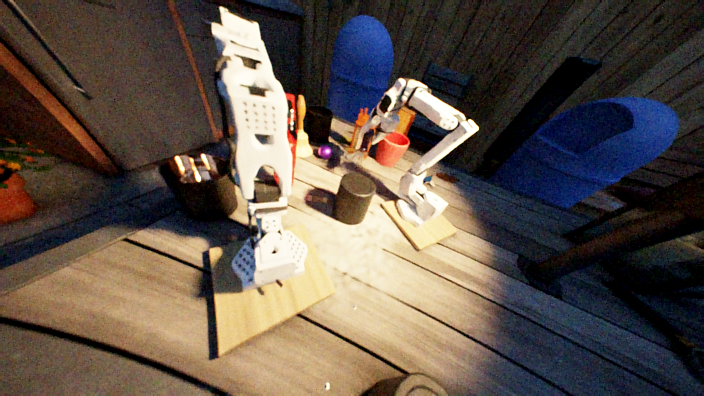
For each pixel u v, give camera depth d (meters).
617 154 1.075
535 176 1.264
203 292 0.297
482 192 0.750
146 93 1.171
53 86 0.967
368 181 0.438
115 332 0.257
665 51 1.603
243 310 0.282
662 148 1.073
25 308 0.262
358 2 1.865
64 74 0.965
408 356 0.307
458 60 1.847
